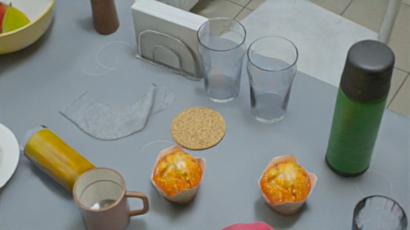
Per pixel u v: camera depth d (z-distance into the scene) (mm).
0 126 1226
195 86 1295
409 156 1168
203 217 1106
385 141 1191
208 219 1103
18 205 1136
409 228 1077
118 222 1060
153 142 1211
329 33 1789
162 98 1275
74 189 1041
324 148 1187
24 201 1140
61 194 1147
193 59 1263
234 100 1268
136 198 1135
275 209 1090
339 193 1125
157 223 1102
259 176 1154
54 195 1146
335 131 1080
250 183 1145
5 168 1166
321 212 1103
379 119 1037
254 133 1215
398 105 2205
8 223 1114
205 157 1185
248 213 1107
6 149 1194
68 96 1292
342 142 1079
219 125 1223
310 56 1737
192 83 1300
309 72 1701
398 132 1203
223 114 1247
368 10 2509
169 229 1094
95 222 1044
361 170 1132
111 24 1382
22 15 1339
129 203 1129
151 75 1319
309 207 1110
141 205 1126
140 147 1205
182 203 1114
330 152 1128
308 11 1849
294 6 1864
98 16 1362
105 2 1337
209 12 2537
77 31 1409
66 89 1304
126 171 1172
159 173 1084
